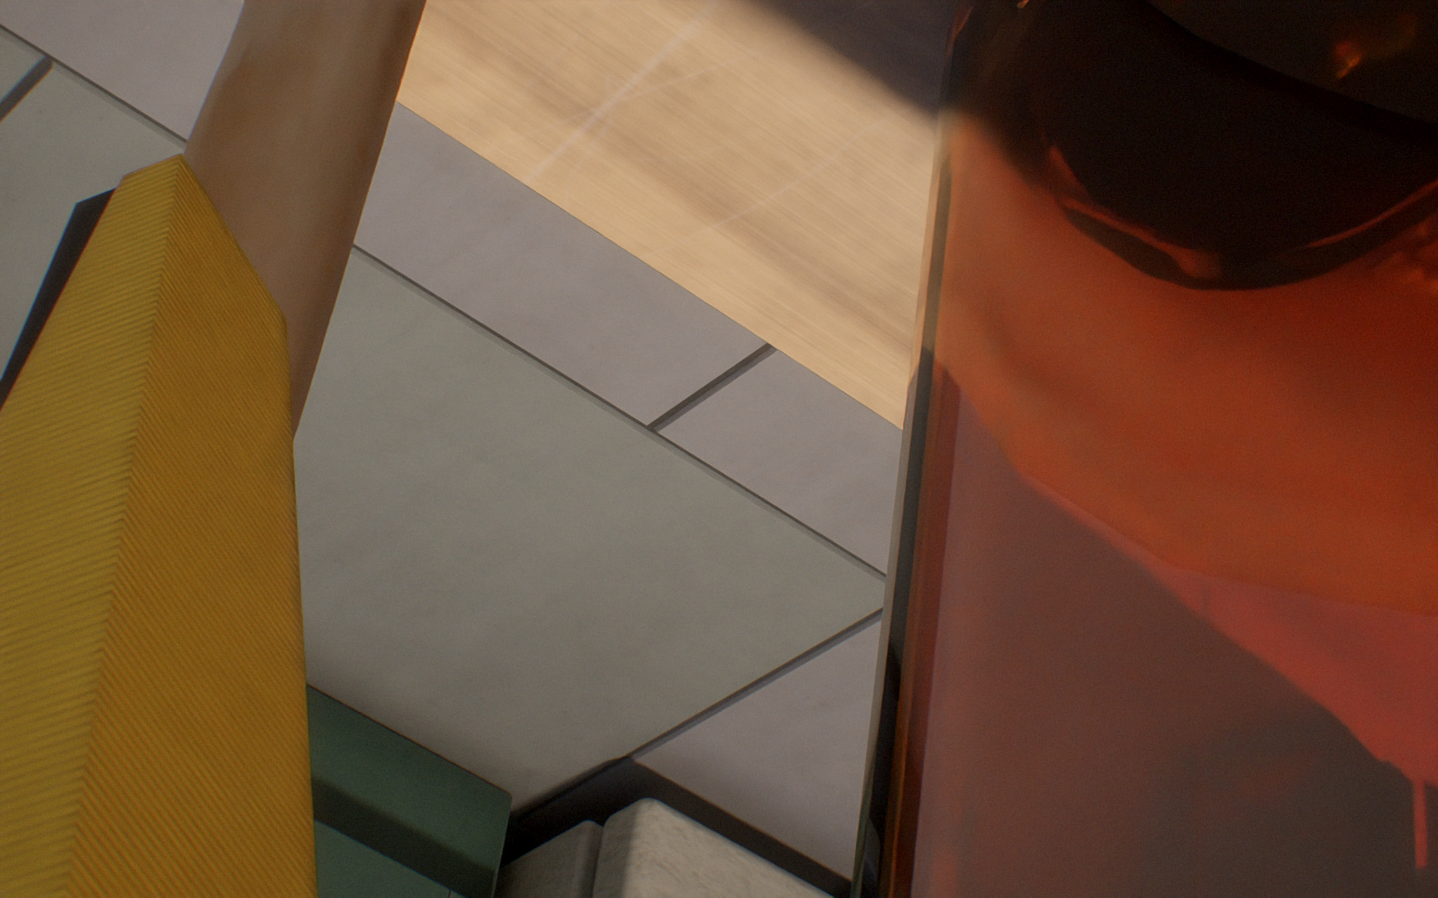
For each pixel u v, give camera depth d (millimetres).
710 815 1982
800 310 202
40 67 1520
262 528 80
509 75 188
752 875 1915
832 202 193
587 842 1924
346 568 1819
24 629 67
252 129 105
